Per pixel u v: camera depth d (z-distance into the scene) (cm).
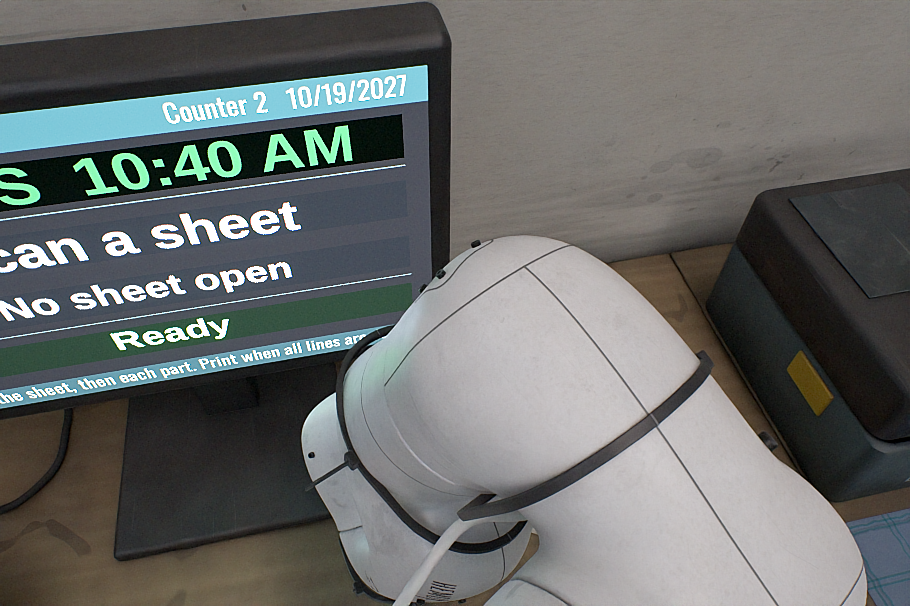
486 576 28.7
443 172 41.1
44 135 33.6
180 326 46.3
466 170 64.0
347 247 43.9
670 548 17.0
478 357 18.3
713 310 71.0
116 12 46.5
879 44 63.1
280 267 44.0
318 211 41.1
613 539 17.5
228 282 44.0
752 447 18.6
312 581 54.7
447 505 28.2
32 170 34.9
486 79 56.9
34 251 38.8
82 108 33.0
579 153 65.4
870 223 58.0
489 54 55.1
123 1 46.1
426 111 37.4
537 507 19.0
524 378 17.8
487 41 54.2
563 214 71.5
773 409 63.3
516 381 17.8
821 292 54.3
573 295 18.7
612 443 17.2
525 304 18.4
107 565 55.5
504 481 19.2
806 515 18.2
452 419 19.0
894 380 48.4
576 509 17.9
